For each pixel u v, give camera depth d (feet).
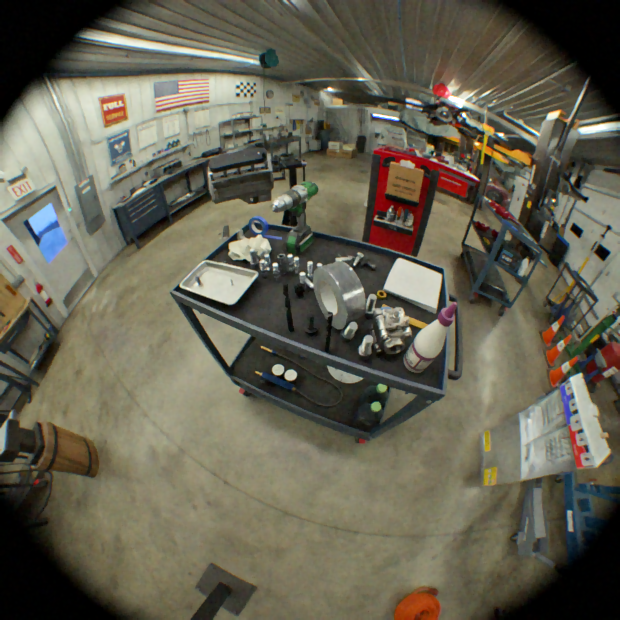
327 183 13.014
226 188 5.176
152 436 3.181
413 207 4.834
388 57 4.739
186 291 2.024
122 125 3.881
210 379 4.292
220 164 4.123
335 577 1.275
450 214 10.861
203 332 2.530
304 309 1.850
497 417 3.286
